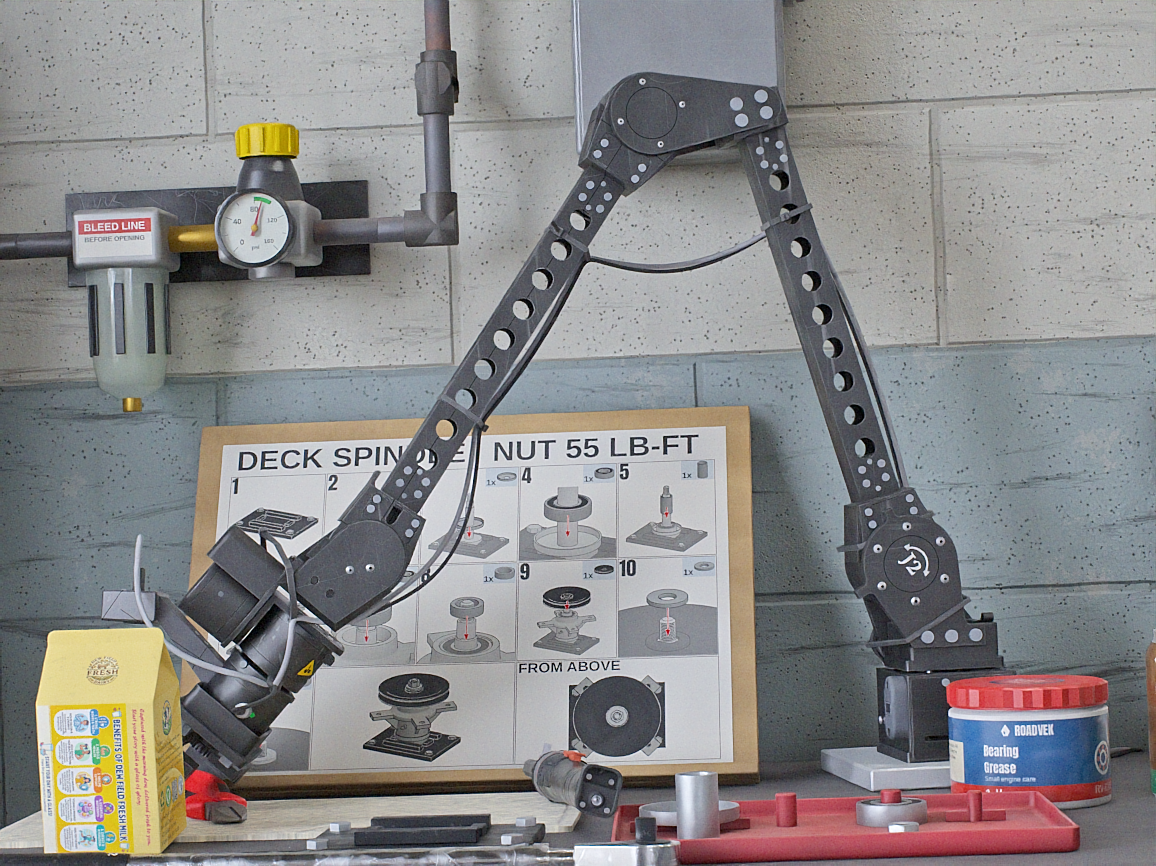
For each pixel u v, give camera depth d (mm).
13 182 2303
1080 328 2228
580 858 1630
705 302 2254
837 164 2246
